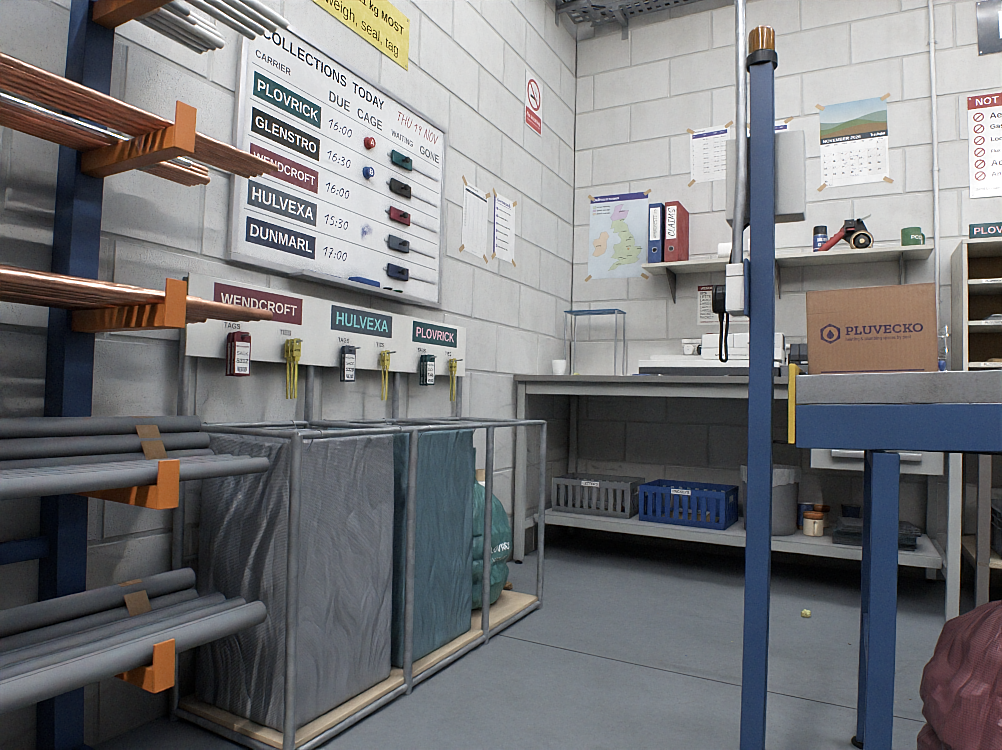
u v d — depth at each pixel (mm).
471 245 2789
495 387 2991
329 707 1495
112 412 1423
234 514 1498
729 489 3165
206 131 1628
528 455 3304
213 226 1652
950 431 1010
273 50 1798
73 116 1285
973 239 2597
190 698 1535
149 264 1498
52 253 1298
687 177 3511
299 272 1832
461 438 2004
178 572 1412
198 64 1603
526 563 3107
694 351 3426
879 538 1047
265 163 1344
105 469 1107
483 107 2874
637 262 3625
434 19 2527
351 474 1560
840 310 1226
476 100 2820
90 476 1035
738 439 3333
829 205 3172
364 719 1559
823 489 3135
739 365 2766
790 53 3281
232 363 1616
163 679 1118
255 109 1747
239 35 1705
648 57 3641
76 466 1113
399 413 2354
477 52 2824
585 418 3739
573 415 3709
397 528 1772
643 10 3597
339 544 1527
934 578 2849
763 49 1173
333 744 1439
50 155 1299
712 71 3468
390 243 2257
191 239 1596
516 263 3171
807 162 3226
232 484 1521
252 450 1542
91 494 1212
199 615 1281
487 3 2899
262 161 1337
